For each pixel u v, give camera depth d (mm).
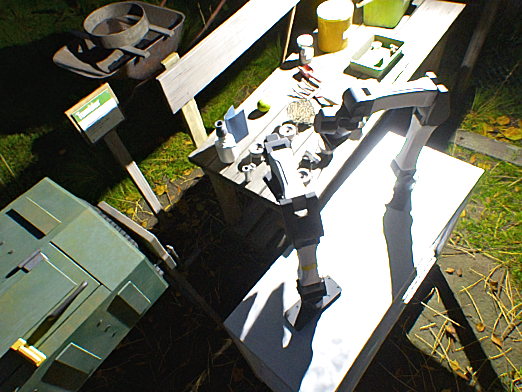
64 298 1079
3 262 1058
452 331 1778
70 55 2630
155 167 2694
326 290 1124
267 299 1232
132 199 2549
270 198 1375
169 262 1432
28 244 1083
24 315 1031
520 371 1662
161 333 1979
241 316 1211
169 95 1307
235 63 3228
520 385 1656
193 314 2013
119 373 1895
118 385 1863
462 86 2477
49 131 3047
